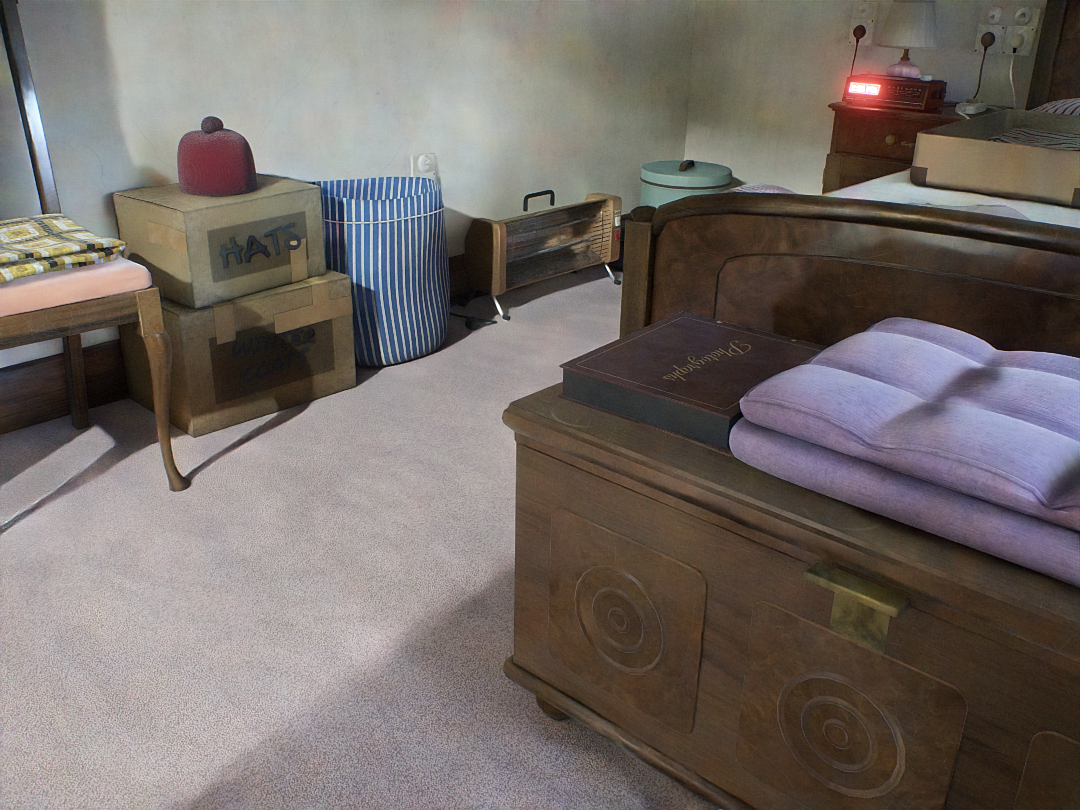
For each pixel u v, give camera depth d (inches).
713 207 65.01
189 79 96.94
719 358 52.75
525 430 50.69
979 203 82.33
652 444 47.18
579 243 136.66
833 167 127.76
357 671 62.44
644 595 48.78
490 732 57.69
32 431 93.12
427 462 88.85
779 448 42.96
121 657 63.25
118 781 53.72
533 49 129.65
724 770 48.67
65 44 87.79
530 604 55.15
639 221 68.75
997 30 124.57
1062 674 35.92
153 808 52.06
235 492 83.17
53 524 77.92
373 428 95.14
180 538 76.39
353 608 68.53
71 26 87.74
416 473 86.89
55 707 58.92
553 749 56.54
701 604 46.44
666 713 50.06
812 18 140.56
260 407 96.53
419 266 106.79
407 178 113.78
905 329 51.15
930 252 56.67
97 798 52.60
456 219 128.04
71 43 88.13
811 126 145.11
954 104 126.35
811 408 42.09
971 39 127.49
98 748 55.93
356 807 52.38
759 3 145.20
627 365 51.57
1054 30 118.03
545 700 55.77
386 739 57.01
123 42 91.39
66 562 73.07
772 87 147.48
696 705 48.72
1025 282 53.69
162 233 88.63
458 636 65.89
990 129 100.79
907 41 124.85
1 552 74.13
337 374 102.00
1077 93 118.88
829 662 42.47
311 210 96.37
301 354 98.05
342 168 112.94
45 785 53.36
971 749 39.24
